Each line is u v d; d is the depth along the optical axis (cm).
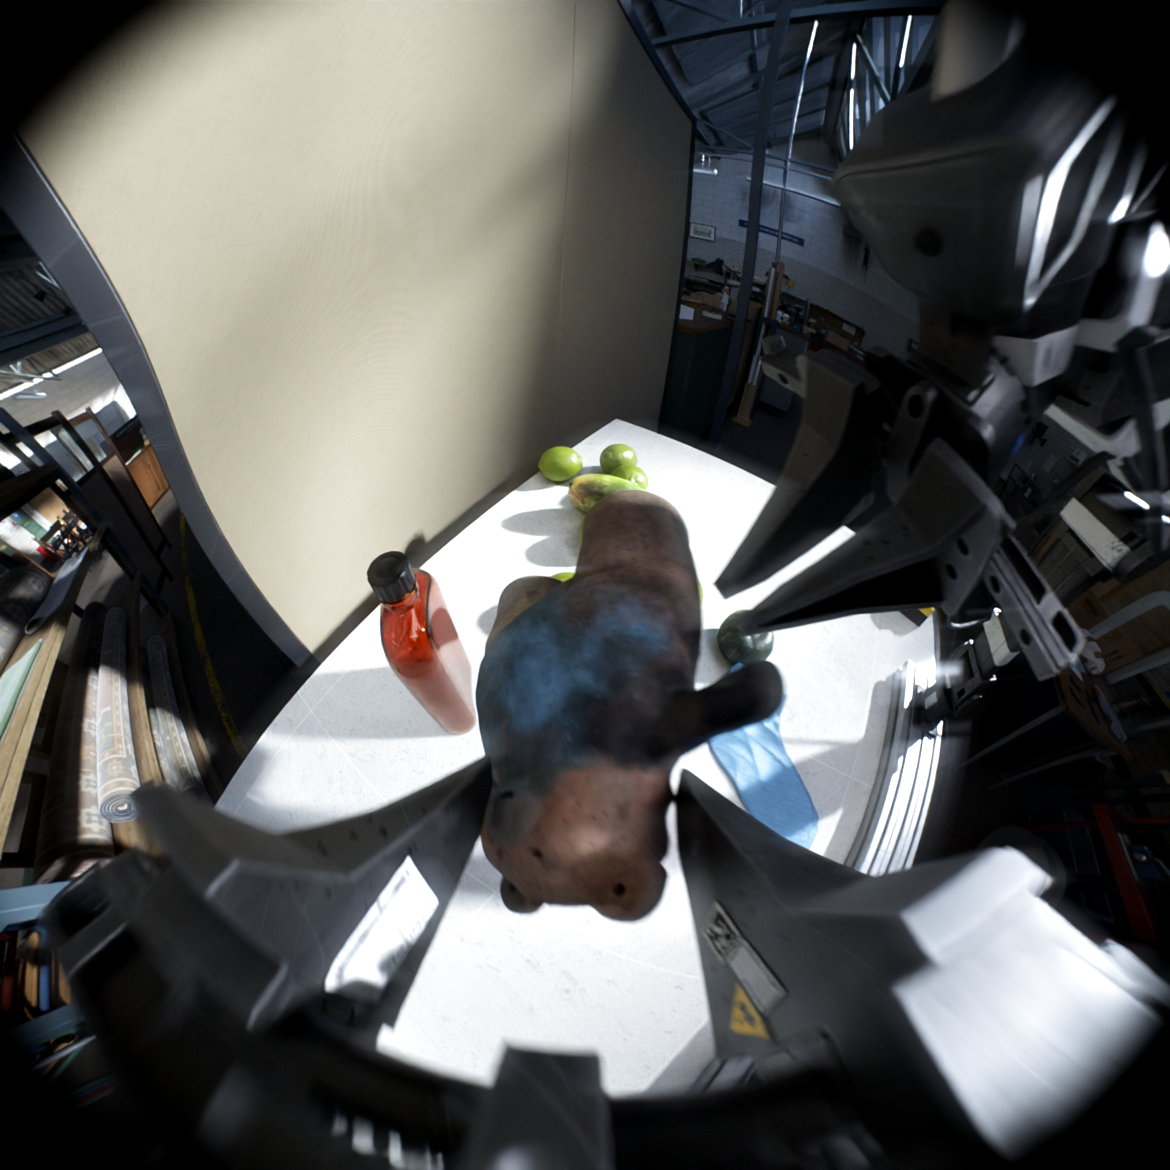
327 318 29.3
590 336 83.2
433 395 55.2
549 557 52.2
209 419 21.4
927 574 8.3
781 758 34.8
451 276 41.2
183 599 131.7
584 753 8.3
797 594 8.4
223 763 83.7
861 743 35.1
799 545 10.5
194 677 103.7
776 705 6.8
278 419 32.3
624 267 74.8
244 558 36.2
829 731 36.7
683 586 10.8
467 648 43.1
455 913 23.9
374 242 25.3
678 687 8.9
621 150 35.2
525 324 62.7
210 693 101.8
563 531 55.5
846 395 7.3
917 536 6.0
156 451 15.0
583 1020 14.9
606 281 73.4
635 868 6.3
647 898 5.6
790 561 10.9
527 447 87.6
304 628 52.0
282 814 26.3
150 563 109.1
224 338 16.7
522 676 10.1
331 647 59.7
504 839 7.5
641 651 9.3
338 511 50.0
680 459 69.8
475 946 21.4
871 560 7.0
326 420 39.8
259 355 23.5
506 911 24.8
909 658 42.7
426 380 52.0
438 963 18.9
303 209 12.3
